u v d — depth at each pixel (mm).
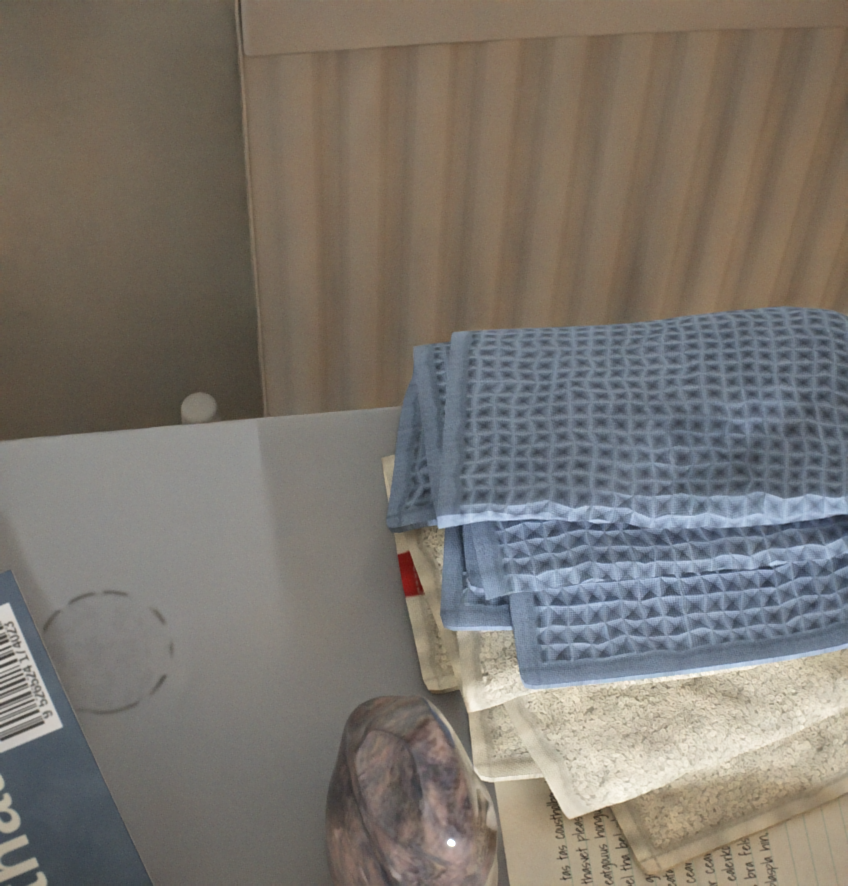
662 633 567
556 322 1058
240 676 592
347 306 1015
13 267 1100
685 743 567
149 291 1139
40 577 610
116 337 1175
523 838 564
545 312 1040
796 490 573
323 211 948
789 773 573
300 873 555
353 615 606
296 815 566
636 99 896
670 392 602
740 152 940
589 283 1022
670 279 1034
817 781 573
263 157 907
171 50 964
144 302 1148
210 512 626
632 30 853
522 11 834
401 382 1086
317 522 626
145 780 570
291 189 923
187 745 578
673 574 576
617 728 567
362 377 1073
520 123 909
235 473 635
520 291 1025
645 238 996
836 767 575
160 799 567
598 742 564
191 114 1009
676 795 569
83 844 552
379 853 482
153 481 632
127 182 1050
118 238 1091
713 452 586
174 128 1016
